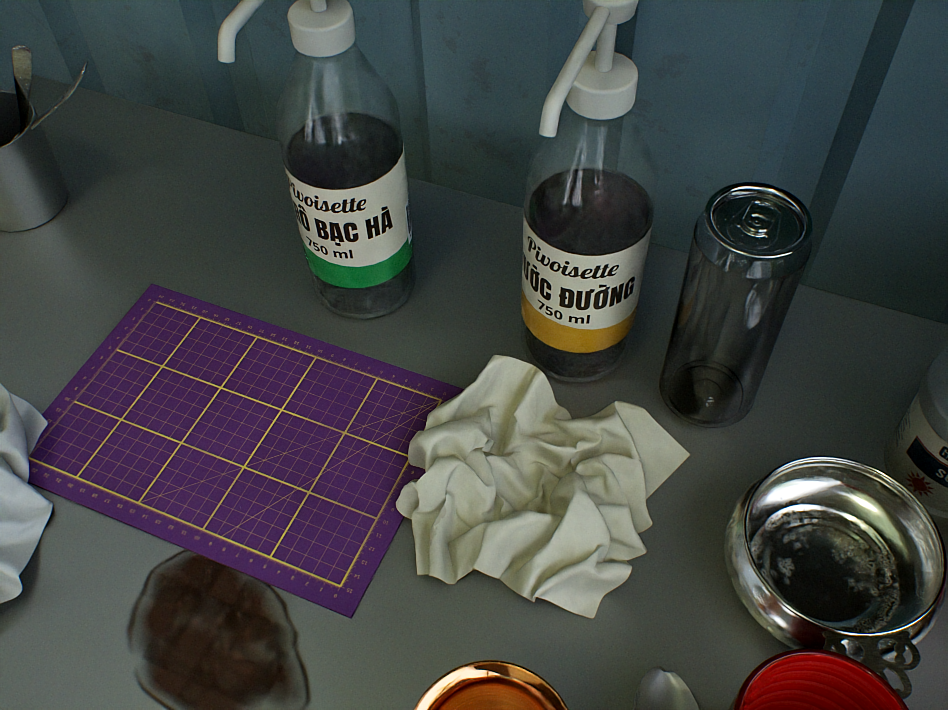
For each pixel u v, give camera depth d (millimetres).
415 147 961
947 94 675
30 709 540
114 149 837
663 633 559
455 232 765
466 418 617
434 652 555
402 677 546
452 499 593
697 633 558
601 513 571
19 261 756
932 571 563
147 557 596
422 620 567
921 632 525
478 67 824
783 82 723
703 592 573
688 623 562
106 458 638
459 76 840
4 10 1021
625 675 544
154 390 672
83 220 783
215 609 574
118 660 556
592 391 666
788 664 455
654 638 557
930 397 554
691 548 591
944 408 547
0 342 706
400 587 580
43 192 763
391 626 565
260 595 578
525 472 625
